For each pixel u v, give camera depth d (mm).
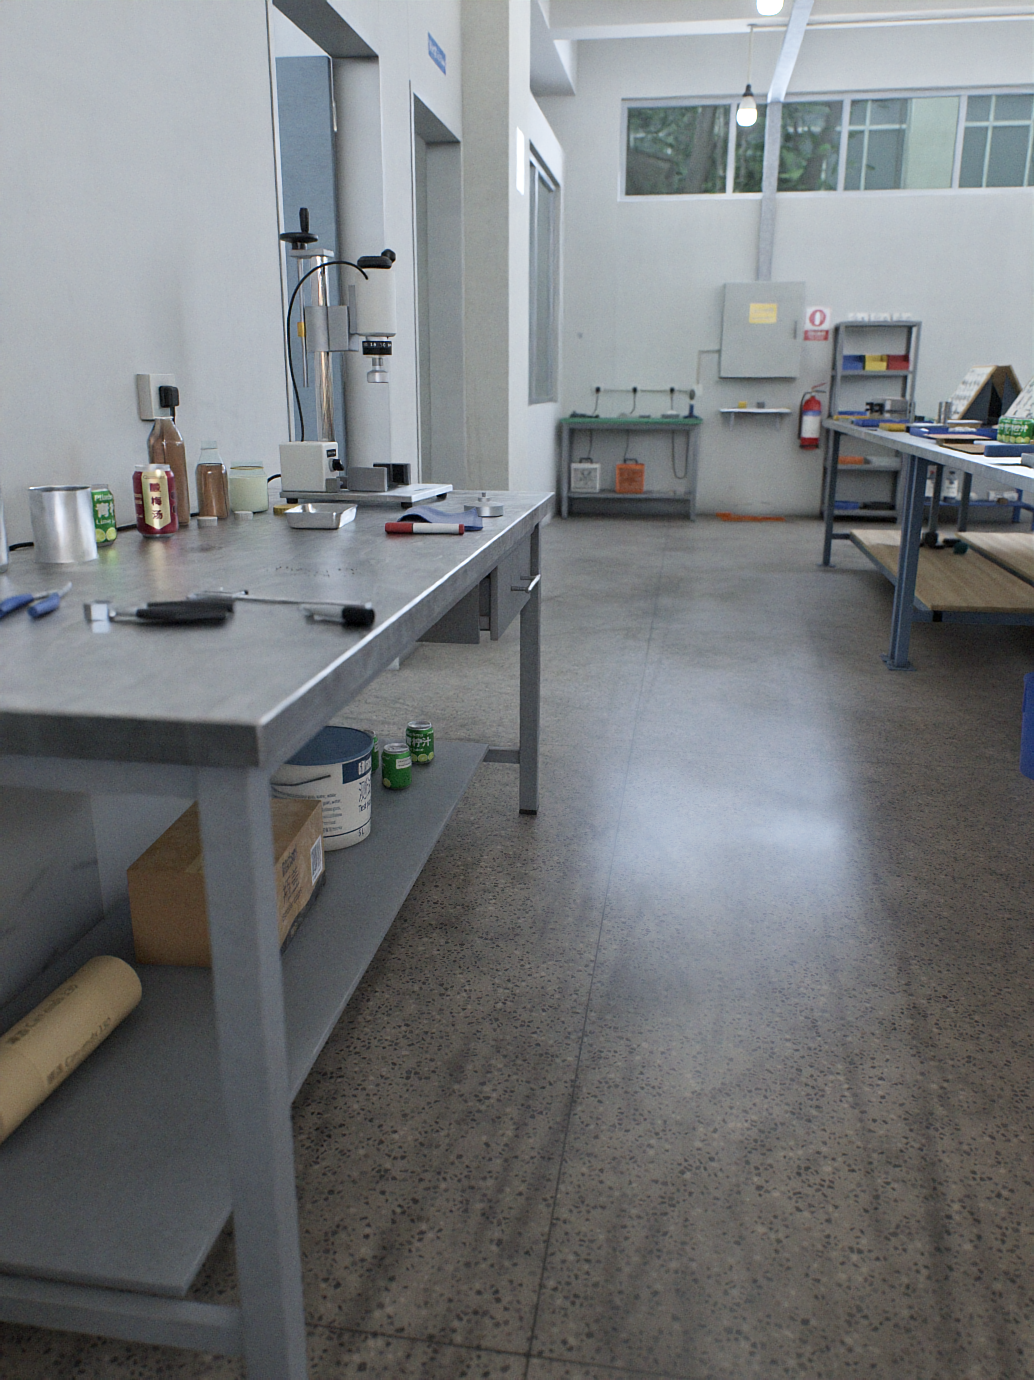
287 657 990
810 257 8146
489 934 2089
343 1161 1479
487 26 4579
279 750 842
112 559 1533
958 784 2882
